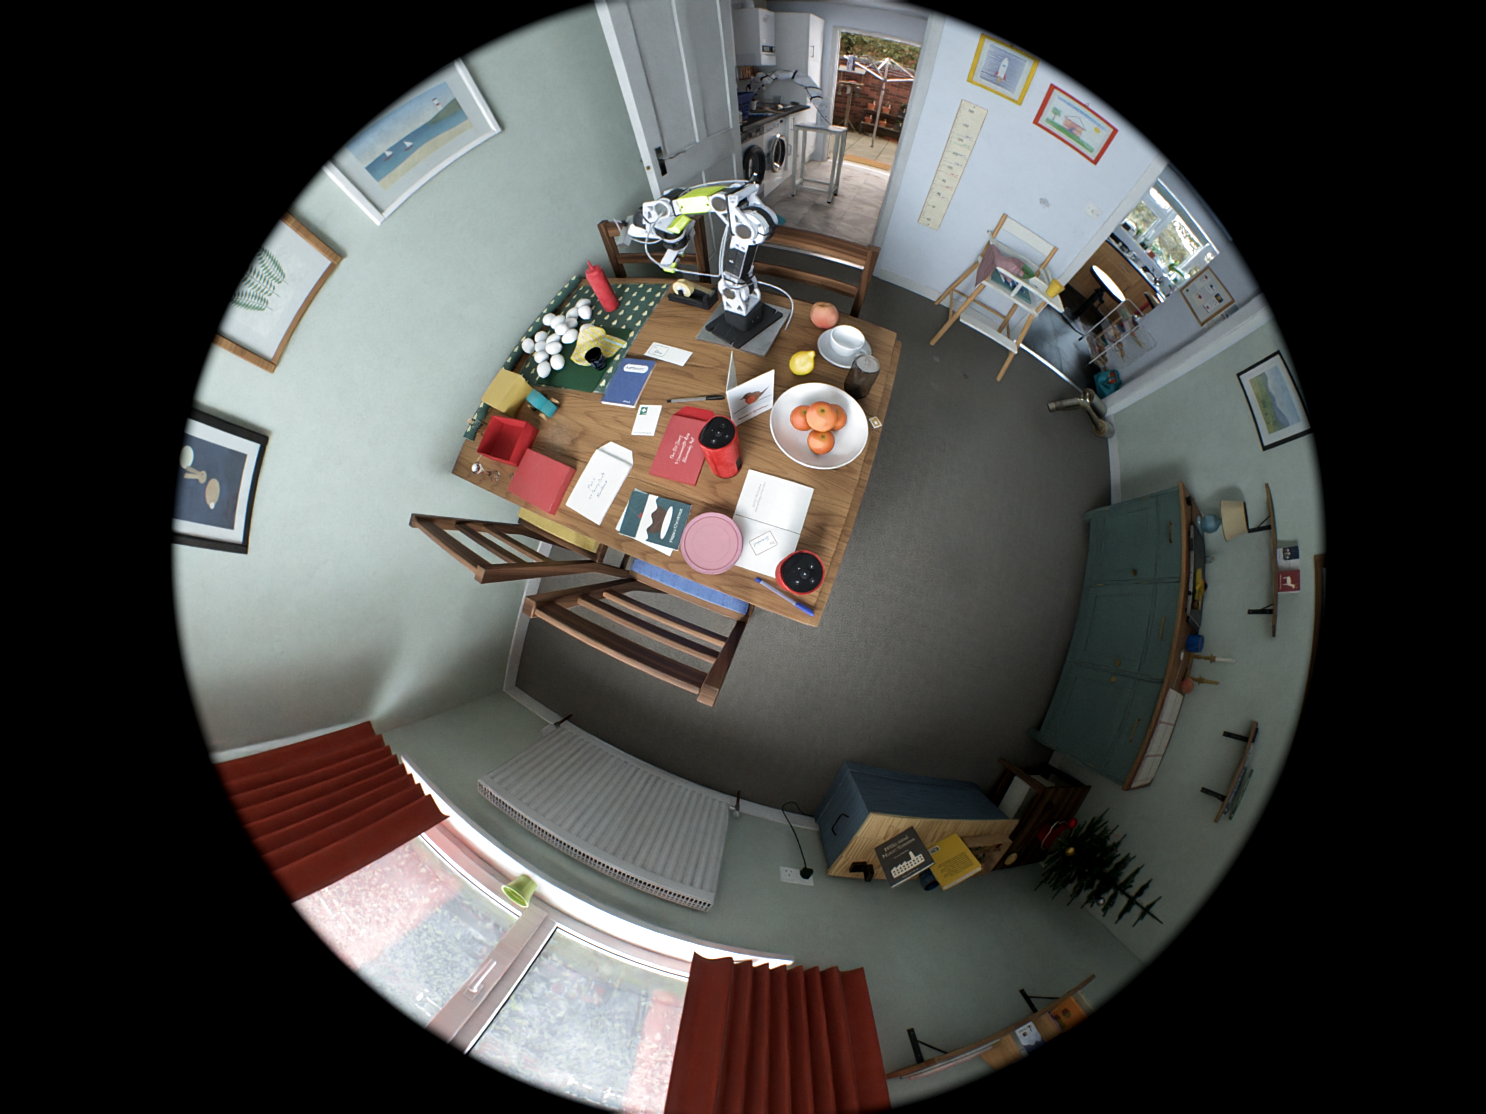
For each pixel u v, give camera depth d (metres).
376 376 0.358
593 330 0.724
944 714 1.312
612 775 1.056
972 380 1.470
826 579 0.692
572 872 0.568
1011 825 0.805
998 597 1.353
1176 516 0.597
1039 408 1.437
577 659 1.420
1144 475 1.023
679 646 0.651
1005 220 0.669
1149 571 0.753
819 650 1.378
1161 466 0.858
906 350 1.502
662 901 0.591
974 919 0.511
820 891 0.775
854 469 0.685
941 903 0.658
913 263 1.332
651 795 1.036
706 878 0.689
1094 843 0.438
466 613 0.999
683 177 0.742
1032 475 1.401
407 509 0.623
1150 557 0.758
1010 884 0.672
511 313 0.689
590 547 0.979
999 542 1.379
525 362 0.768
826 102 0.652
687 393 0.721
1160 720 0.451
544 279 0.719
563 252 0.706
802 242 0.629
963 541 1.390
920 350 1.500
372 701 0.515
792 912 0.651
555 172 0.404
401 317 0.339
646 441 0.713
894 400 1.474
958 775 1.265
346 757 0.295
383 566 0.567
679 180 0.741
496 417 0.694
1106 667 0.892
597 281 0.631
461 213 0.278
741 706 1.368
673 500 0.696
